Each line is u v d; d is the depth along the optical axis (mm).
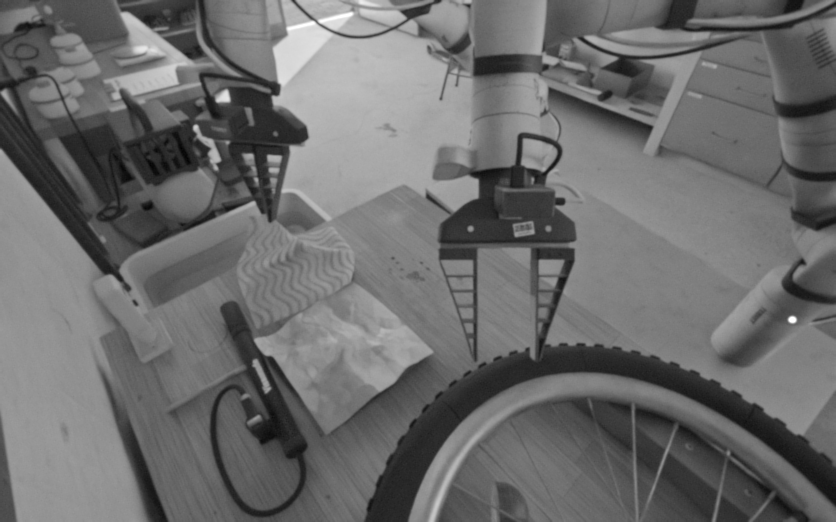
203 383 554
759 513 401
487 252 730
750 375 771
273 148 548
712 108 2207
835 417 1403
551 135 2773
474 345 420
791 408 726
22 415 339
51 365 449
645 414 471
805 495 383
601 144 2687
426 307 644
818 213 611
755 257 1947
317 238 753
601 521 439
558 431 507
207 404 533
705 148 2325
